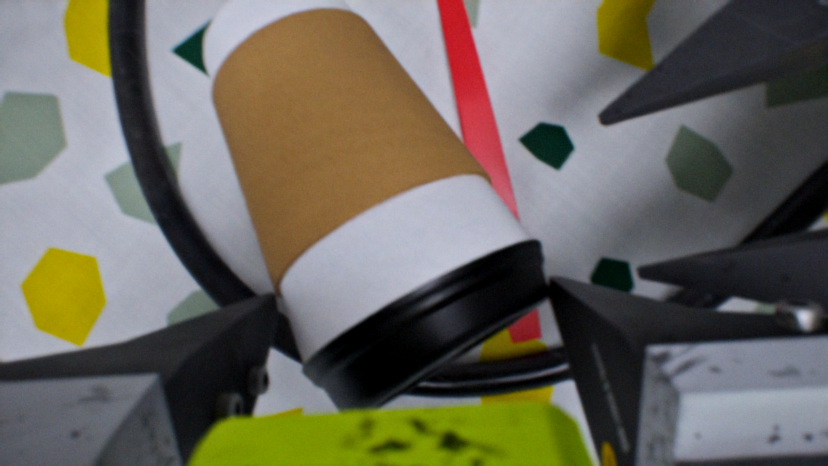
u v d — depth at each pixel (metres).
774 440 0.072
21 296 0.252
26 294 0.252
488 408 0.050
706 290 0.122
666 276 0.127
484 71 0.242
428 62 0.244
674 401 0.071
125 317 0.248
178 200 0.239
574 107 0.238
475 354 0.236
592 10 0.239
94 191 0.252
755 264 0.114
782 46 0.106
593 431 0.109
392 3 0.246
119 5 0.240
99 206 0.252
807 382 0.070
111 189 0.252
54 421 0.072
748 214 0.230
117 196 0.251
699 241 0.231
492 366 0.224
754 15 0.109
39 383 0.080
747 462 0.072
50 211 0.253
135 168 0.238
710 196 0.232
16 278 0.253
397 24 0.246
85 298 0.250
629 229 0.234
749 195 0.231
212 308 0.245
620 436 0.092
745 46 0.111
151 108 0.247
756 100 0.232
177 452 0.085
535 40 0.241
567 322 0.125
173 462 0.083
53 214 0.253
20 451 0.067
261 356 0.128
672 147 0.234
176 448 0.084
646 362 0.080
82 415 0.073
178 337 0.102
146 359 0.089
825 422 0.071
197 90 0.251
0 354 0.252
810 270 0.107
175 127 0.251
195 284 0.247
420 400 0.237
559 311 0.132
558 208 0.236
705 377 0.072
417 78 0.244
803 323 0.085
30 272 0.253
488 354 0.235
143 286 0.248
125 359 0.090
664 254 0.232
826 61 0.122
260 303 0.129
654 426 0.078
